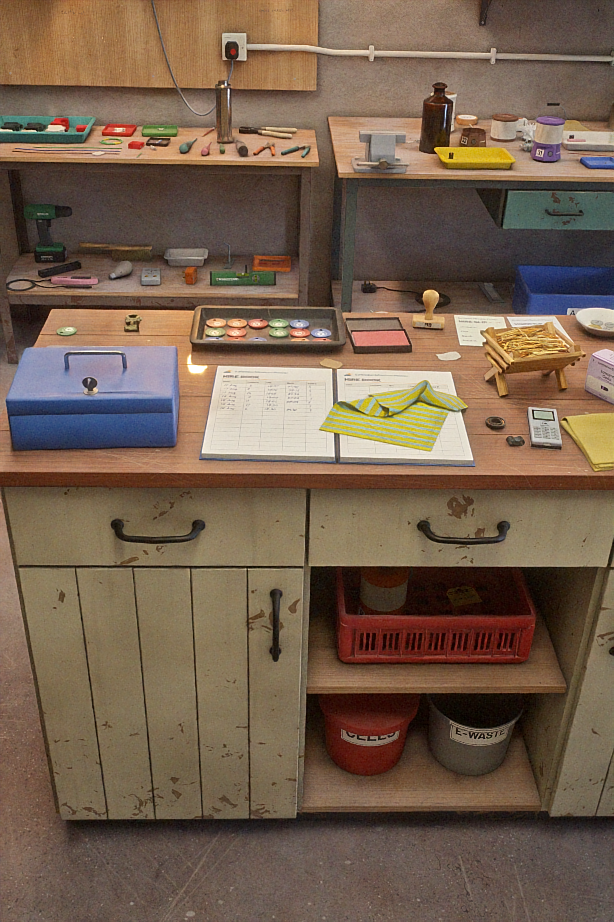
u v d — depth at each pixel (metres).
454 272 4.046
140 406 1.466
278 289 3.662
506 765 2.033
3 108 3.651
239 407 1.600
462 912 1.857
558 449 1.530
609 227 3.193
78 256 3.903
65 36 3.482
